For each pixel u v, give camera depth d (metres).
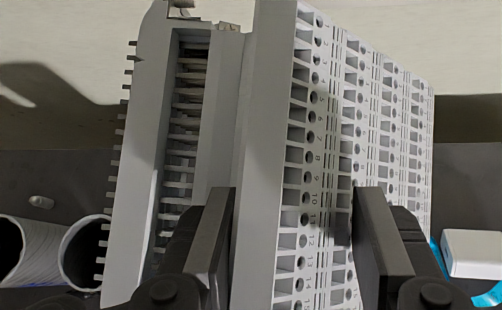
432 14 0.379
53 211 0.532
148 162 0.132
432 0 0.357
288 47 0.106
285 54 0.106
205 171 0.130
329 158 0.118
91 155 0.550
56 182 0.544
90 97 0.579
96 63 0.483
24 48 0.453
